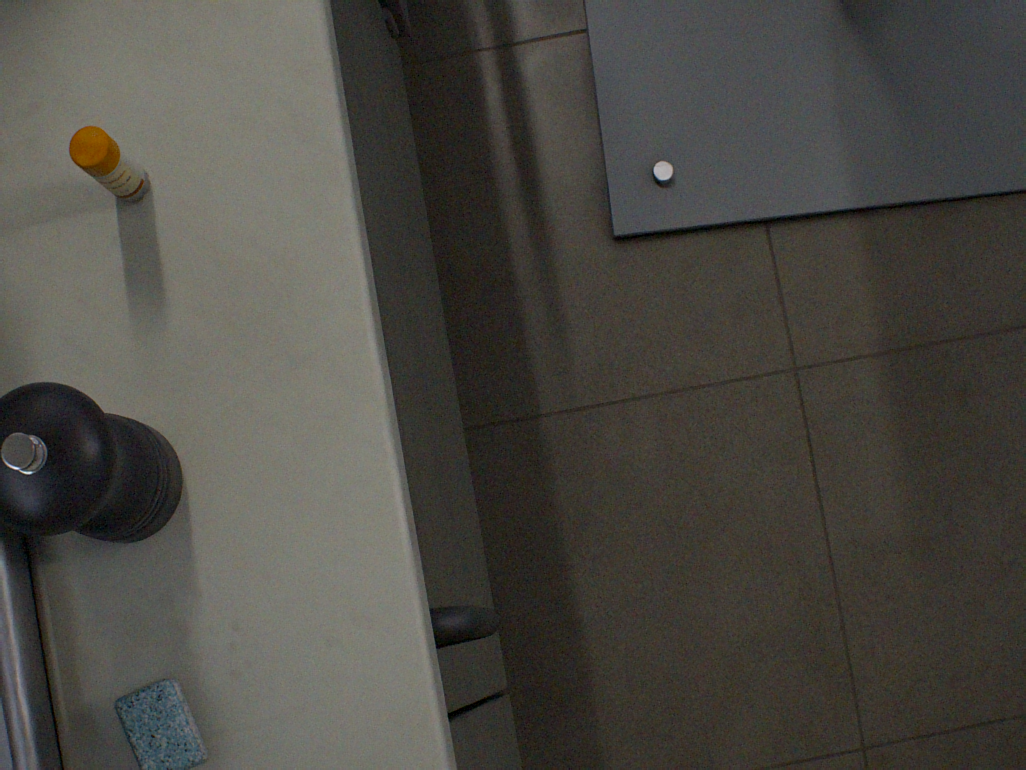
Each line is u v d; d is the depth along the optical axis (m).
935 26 1.671
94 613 0.762
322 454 0.763
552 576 1.649
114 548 0.765
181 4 0.790
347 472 0.762
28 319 0.778
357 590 0.756
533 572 1.650
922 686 1.616
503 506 1.659
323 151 0.778
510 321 1.677
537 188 1.690
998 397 1.641
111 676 0.759
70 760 0.753
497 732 1.340
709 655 1.632
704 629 1.635
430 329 1.395
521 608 1.648
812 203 1.659
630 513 1.651
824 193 1.660
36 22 0.794
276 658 0.755
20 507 0.643
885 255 1.662
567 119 1.695
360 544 0.758
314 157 0.778
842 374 1.653
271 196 0.777
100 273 0.778
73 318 0.777
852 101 1.668
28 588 0.754
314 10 0.786
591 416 1.663
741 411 1.655
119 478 0.702
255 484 0.764
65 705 0.758
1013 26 1.666
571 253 1.681
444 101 1.705
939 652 1.619
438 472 1.257
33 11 0.794
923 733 1.612
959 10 1.671
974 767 1.605
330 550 0.759
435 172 1.697
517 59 1.705
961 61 1.665
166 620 0.760
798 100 1.671
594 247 1.680
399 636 0.753
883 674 1.620
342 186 0.776
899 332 1.654
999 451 1.636
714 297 1.668
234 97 0.783
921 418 1.644
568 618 1.644
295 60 0.783
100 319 0.776
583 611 1.644
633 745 1.627
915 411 1.645
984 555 1.626
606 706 1.633
